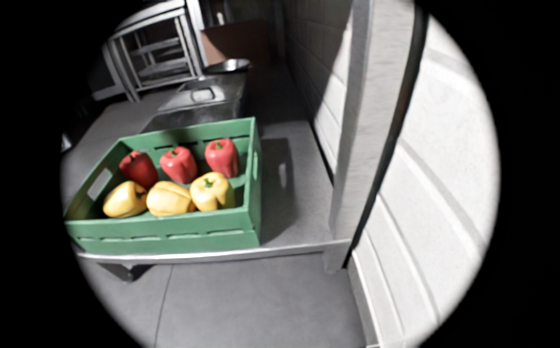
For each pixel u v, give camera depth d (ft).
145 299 1.551
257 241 1.108
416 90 0.591
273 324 1.377
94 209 1.278
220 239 1.068
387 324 0.924
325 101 1.792
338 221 1.017
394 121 0.752
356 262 1.360
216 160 1.403
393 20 0.416
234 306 1.494
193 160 1.531
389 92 0.551
